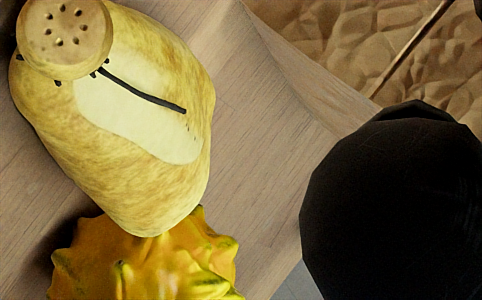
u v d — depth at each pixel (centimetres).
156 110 47.4
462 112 52.7
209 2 56.3
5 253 56.0
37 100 45.8
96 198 50.9
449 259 12.8
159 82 47.4
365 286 13.1
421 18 54.6
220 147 65.4
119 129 46.7
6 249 55.9
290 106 68.6
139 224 53.0
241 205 71.5
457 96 53.0
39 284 59.9
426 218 12.8
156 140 48.0
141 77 46.9
